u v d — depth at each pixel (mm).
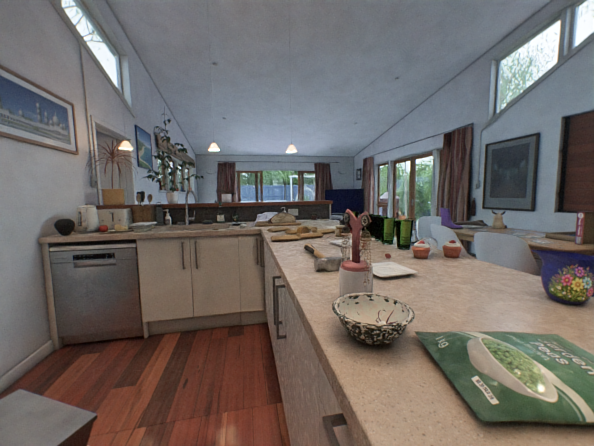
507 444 299
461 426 322
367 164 8312
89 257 2042
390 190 7308
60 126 2217
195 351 2003
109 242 2167
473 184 4645
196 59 4145
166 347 2064
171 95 5100
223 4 3220
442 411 344
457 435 310
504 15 3613
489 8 3486
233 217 2796
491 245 2366
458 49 4229
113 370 1803
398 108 6090
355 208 8643
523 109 3791
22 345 1794
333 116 6319
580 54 3150
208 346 2066
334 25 3619
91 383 1682
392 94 5469
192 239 2190
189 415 1420
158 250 2145
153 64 4213
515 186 3919
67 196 2292
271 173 21994
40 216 1985
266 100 5448
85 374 1769
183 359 1908
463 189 4699
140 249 2117
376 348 485
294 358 916
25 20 1923
